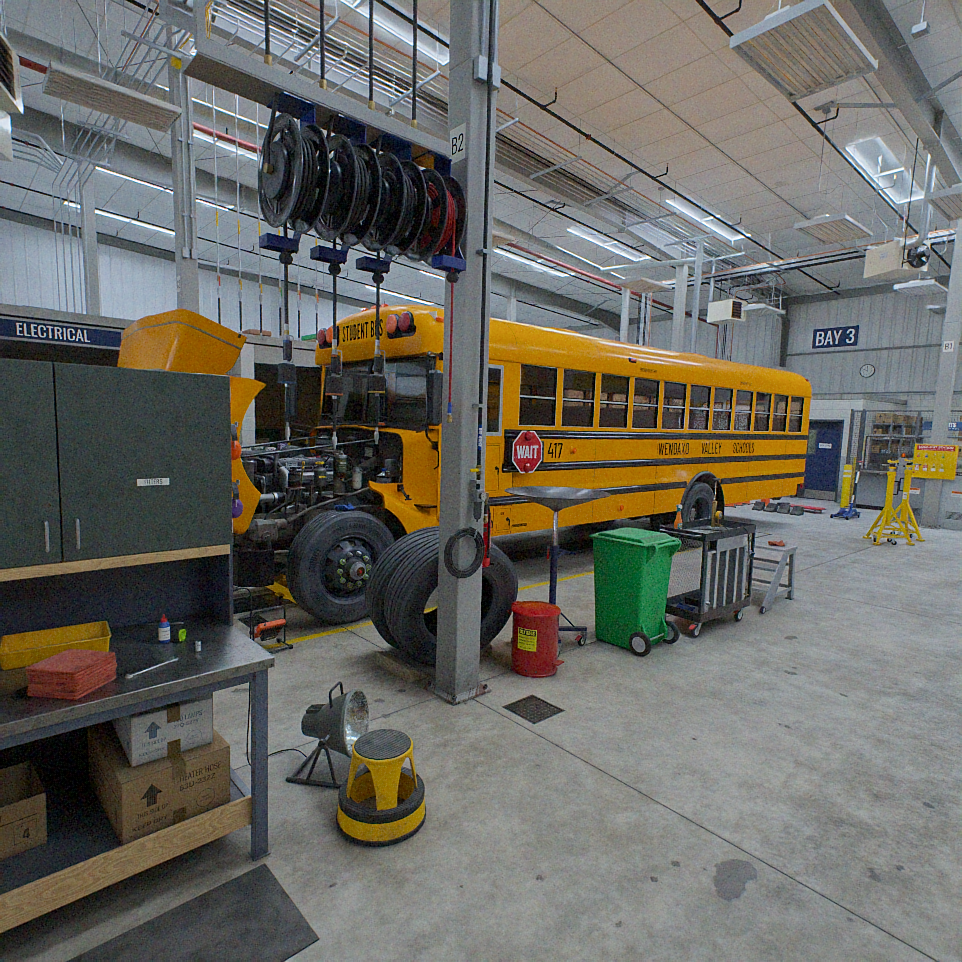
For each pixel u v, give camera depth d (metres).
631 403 7.851
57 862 2.246
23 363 2.242
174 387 2.578
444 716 3.820
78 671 2.099
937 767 3.455
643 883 2.496
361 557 5.442
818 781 3.263
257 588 6.527
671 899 2.419
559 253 14.655
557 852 2.653
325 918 2.279
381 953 2.140
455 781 3.142
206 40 2.679
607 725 3.772
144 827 2.372
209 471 2.704
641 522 11.795
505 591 4.601
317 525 5.228
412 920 2.279
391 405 8.217
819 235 9.915
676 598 5.899
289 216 2.991
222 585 2.901
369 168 3.487
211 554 2.744
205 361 4.646
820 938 2.273
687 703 4.110
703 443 9.176
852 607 6.505
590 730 3.703
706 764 3.379
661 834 2.793
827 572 8.079
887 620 6.098
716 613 5.501
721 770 3.327
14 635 2.505
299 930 2.219
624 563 4.966
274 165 3.004
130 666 2.380
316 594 5.215
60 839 2.363
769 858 2.670
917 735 3.806
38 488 2.307
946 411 11.911
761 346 21.123
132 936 2.188
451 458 3.945
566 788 3.112
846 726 3.879
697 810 2.975
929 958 2.216
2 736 1.937
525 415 7.278
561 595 6.587
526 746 3.498
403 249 3.499
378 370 3.719
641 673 4.578
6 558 2.267
